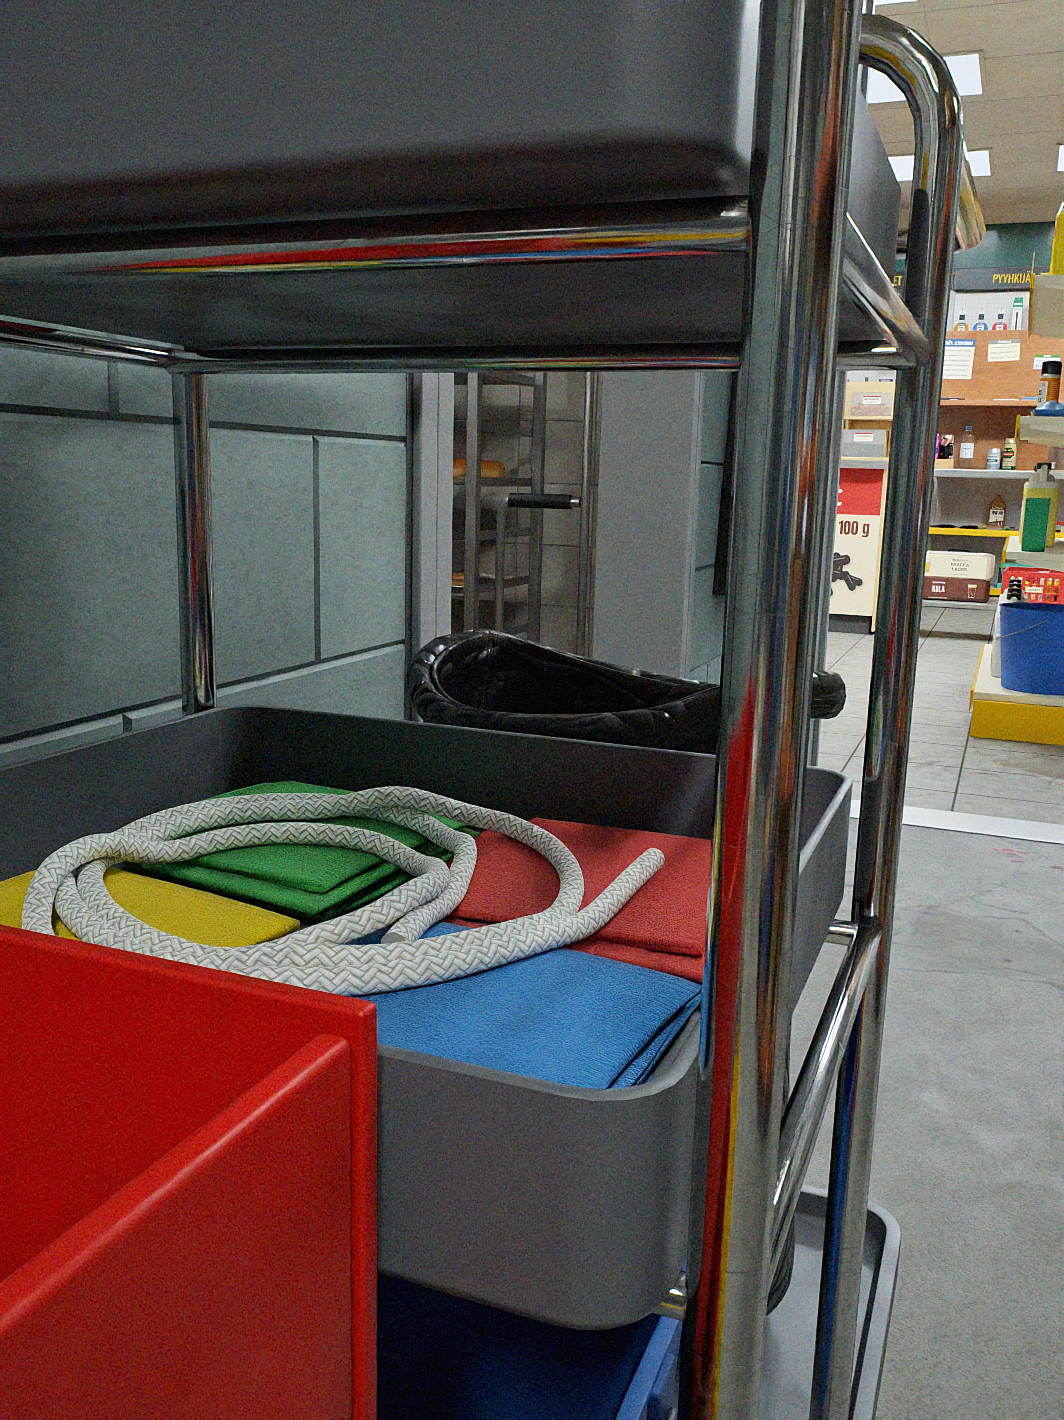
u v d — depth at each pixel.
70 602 0.780
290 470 1.000
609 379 2.176
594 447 2.900
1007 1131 1.468
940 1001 1.832
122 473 0.814
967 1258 1.225
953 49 4.911
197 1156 0.244
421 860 0.580
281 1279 0.275
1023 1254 1.233
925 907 2.238
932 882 2.380
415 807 0.656
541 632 3.035
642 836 0.652
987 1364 1.078
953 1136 1.453
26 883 0.546
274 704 1.012
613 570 2.236
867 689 4.586
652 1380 0.523
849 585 6.214
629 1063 0.420
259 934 0.509
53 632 0.769
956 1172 1.377
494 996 0.446
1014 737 3.727
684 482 2.158
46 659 0.766
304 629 1.043
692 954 0.518
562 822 0.674
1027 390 6.156
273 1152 0.267
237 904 0.540
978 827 2.758
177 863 0.608
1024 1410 1.025
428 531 1.218
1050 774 3.305
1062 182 6.998
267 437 0.965
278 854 0.609
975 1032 1.732
